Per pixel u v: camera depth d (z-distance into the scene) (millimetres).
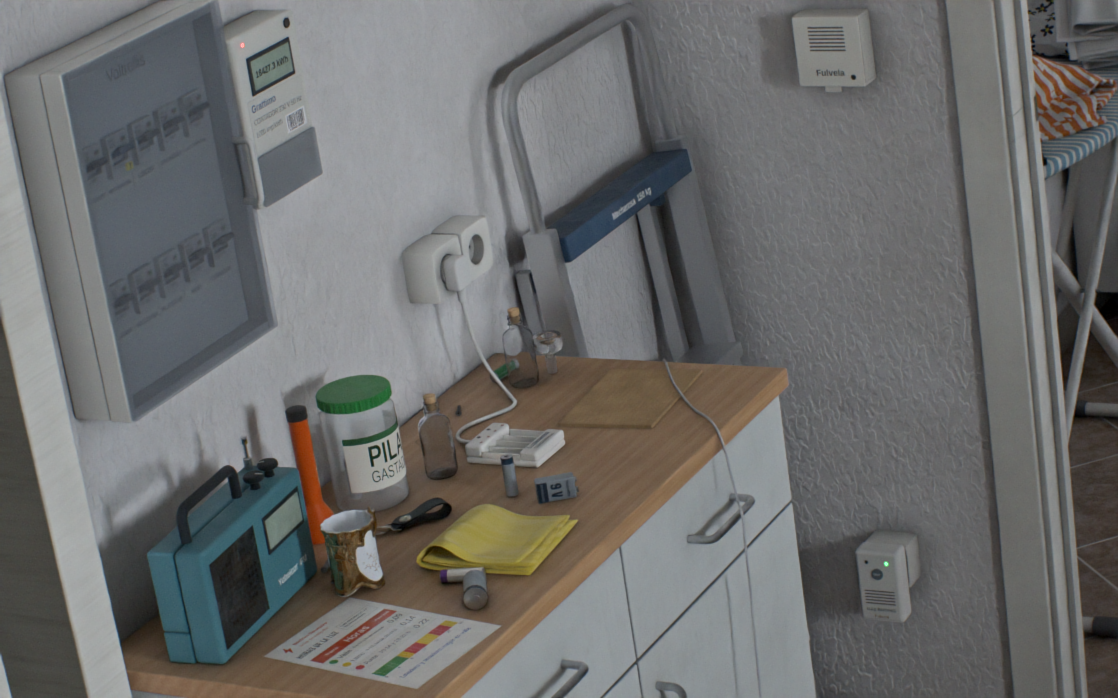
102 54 2876
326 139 3381
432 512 3266
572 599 3094
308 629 3021
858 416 4121
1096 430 5339
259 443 3284
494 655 2926
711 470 3385
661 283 4101
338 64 3397
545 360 3689
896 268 4000
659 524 3270
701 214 4062
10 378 1528
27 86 2843
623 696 3209
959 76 3829
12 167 1517
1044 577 4053
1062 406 4053
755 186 4063
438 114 3602
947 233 3940
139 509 3088
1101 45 4680
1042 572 4051
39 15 2903
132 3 3039
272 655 2973
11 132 2872
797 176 4023
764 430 3512
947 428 4055
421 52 3560
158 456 3115
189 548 2944
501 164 3745
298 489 3115
